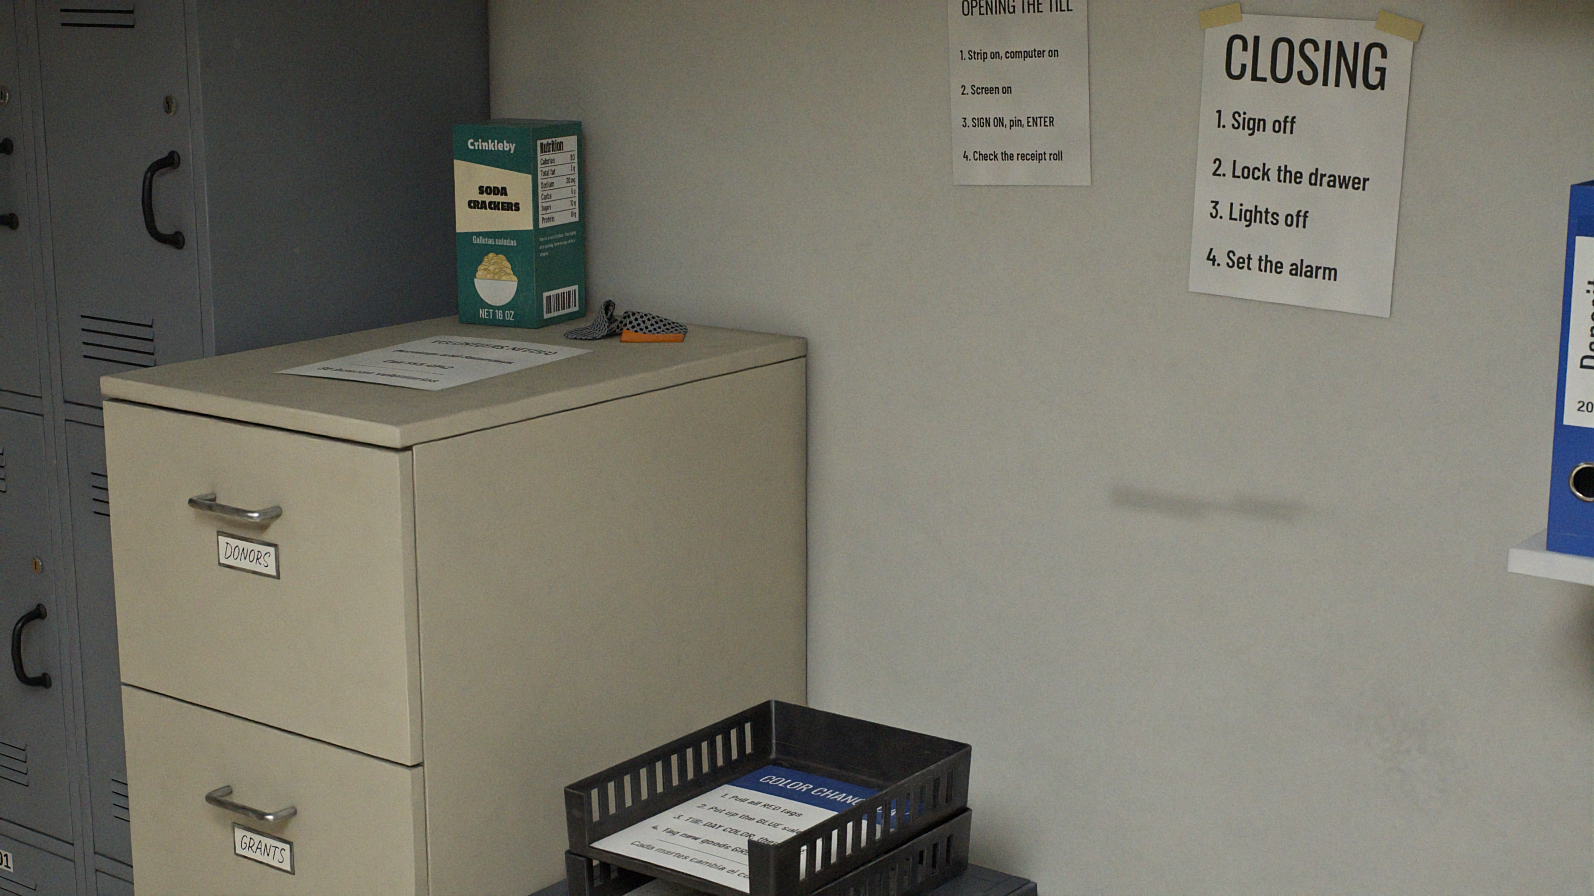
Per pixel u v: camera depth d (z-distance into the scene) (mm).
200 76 2571
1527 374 2186
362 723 2296
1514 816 2268
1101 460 2482
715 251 2754
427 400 2318
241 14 2605
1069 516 2518
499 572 2327
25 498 2905
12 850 3057
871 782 2379
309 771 2358
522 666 2371
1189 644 2455
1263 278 2330
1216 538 2414
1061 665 2557
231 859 2462
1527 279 2171
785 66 2646
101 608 2847
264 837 2418
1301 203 2292
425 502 2233
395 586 2233
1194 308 2385
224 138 2607
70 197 2747
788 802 2318
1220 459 2396
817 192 2649
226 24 2590
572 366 2505
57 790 2971
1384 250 2248
